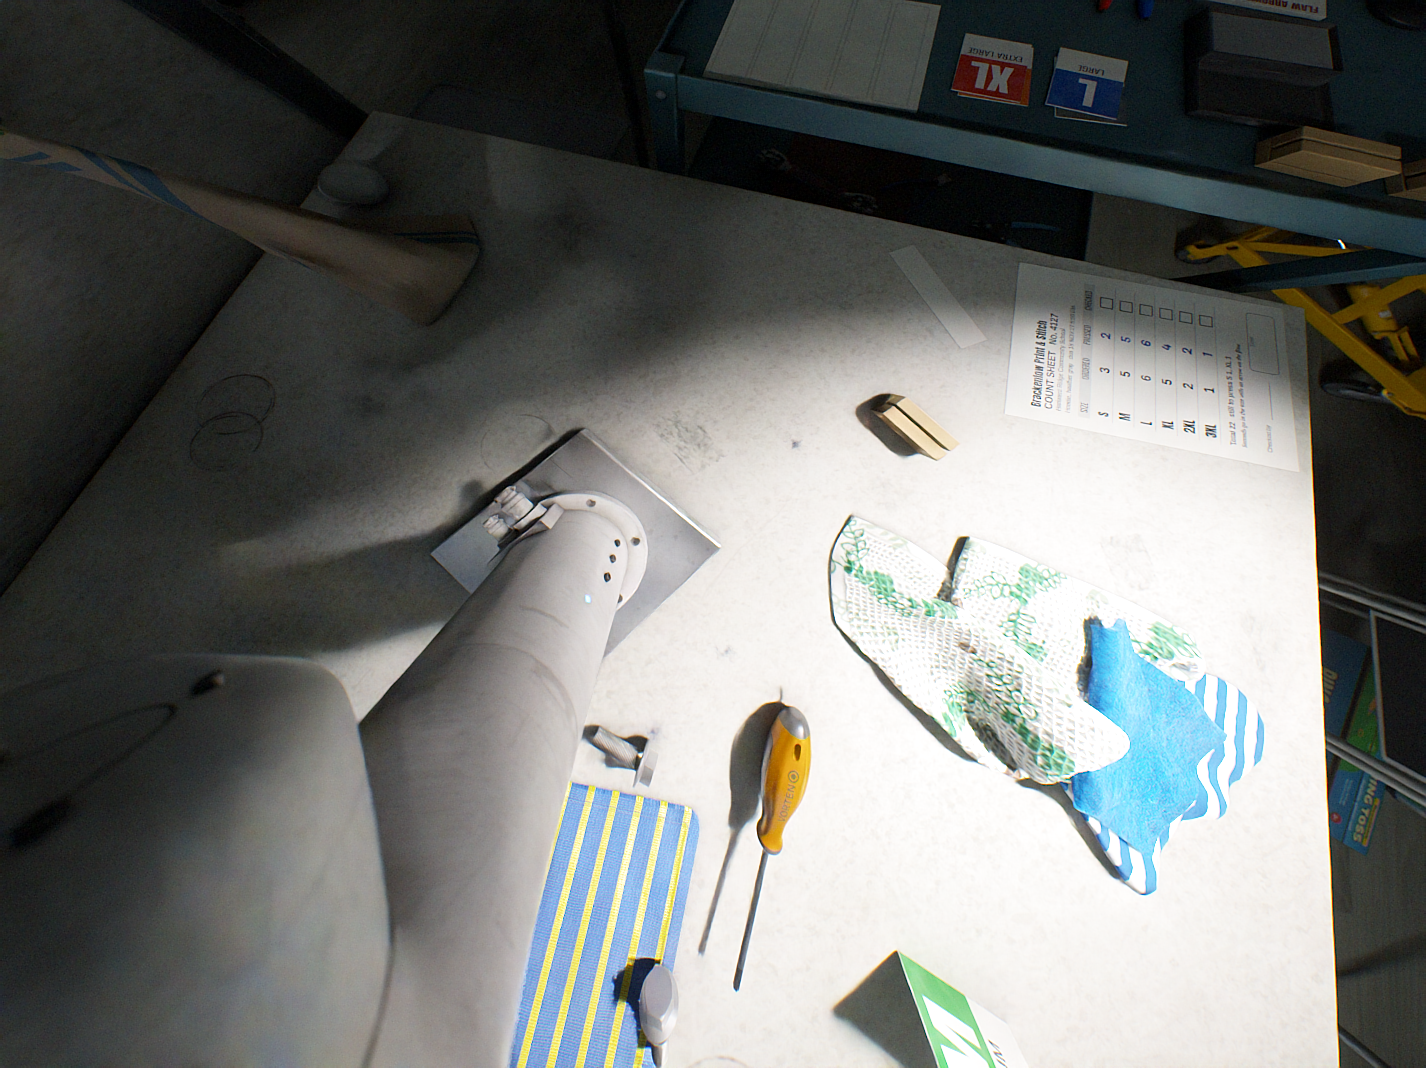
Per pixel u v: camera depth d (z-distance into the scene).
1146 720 0.279
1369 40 0.327
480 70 1.397
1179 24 0.331
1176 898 0.265
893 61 0.319
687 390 0.360
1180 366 0.366
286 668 0.099
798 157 0.689
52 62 0.253
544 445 0.346
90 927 0.054
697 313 0.380
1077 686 0.284
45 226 0.275
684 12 0.331
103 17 0.264
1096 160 0.284
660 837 0.271
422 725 0.135
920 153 0.323
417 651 0.304
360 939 0.075
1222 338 0.374
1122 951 0.258
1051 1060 0.245
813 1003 0.251
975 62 0.316
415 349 0.370
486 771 0.124
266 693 0.088
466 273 0.374
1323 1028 0.249
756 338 0.373
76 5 0.253
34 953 0.051
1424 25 0.324
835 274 0.392
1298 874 0.269
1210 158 0.294
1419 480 1.023
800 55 0.320
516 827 0.117
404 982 0.084
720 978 0.254
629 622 0.296
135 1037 0.051
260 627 0.308
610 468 0.326
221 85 0.332
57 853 0.058
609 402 0.356
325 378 0.362
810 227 0.406
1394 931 0.787
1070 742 0.251
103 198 0.294
